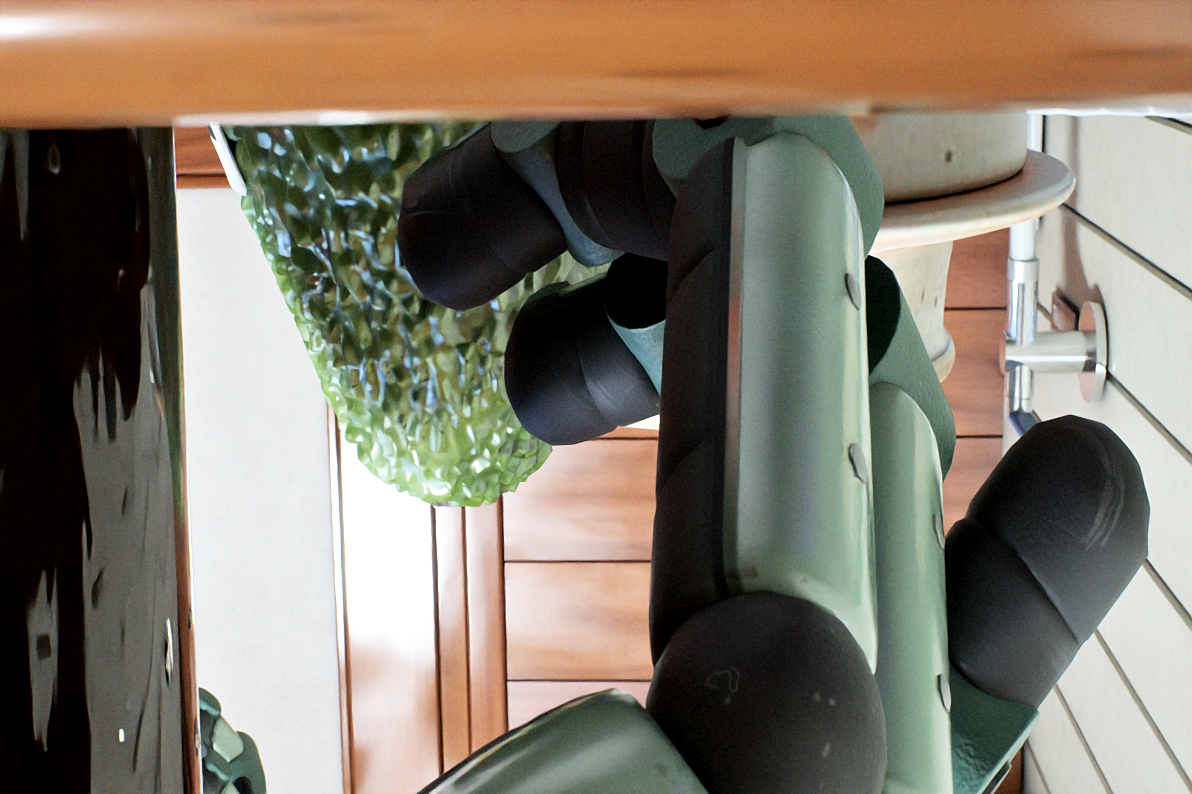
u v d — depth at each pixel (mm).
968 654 130
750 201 111
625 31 51
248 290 1420
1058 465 131
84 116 55
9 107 54
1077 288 1135
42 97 53
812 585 94
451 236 143
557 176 136
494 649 1444
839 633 94
